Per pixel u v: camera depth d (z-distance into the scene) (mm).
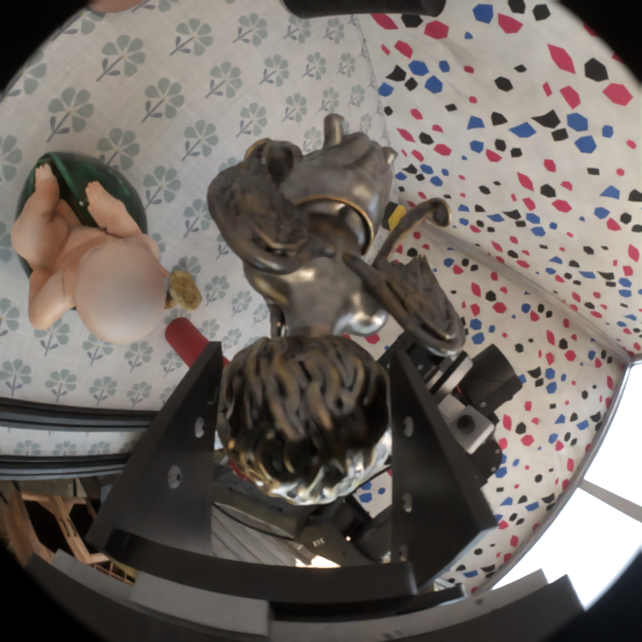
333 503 388
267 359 97
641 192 214
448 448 54
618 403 503
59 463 277
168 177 279
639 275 331
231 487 416
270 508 375
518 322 718
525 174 416
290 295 127
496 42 210
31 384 221
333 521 335
